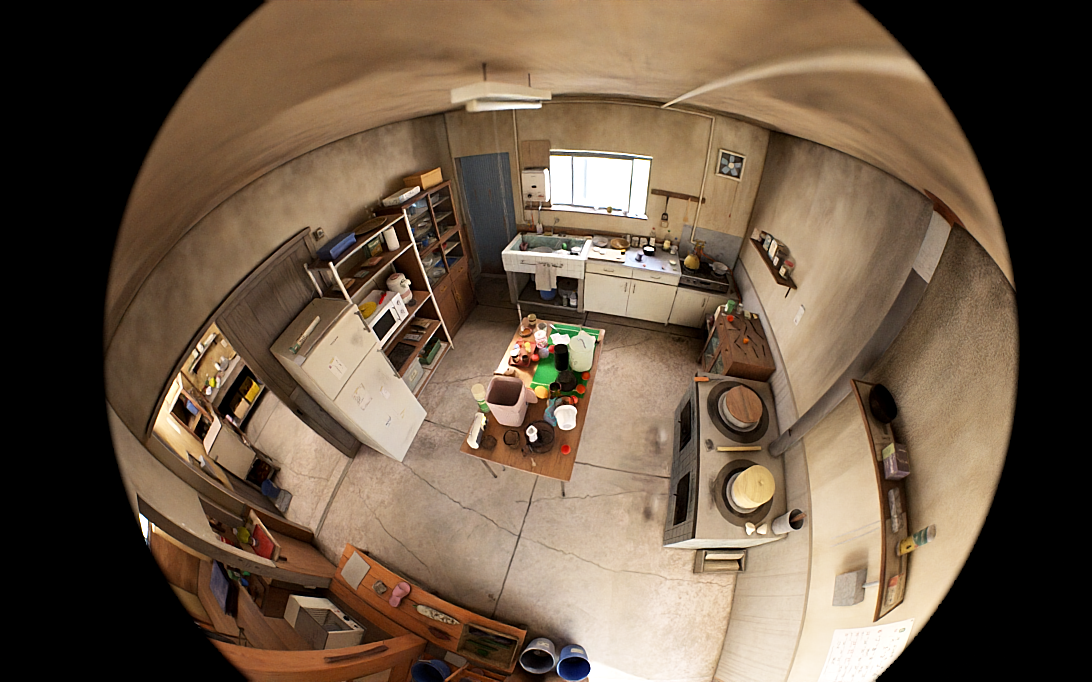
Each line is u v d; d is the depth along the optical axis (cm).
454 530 186.0
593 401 270.4
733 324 225.1
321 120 52.7
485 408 180.7
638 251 286.6
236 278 93.8
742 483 129.6
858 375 85.7
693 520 137.9
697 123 202.1
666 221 294.5
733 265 306.7
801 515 101.3
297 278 145.9
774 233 202.4
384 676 53.7
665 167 249.5
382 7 9.0
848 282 105.1
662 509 195.5
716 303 294.6
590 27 28.4
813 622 48.7
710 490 144.6
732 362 197.6
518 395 178.9
